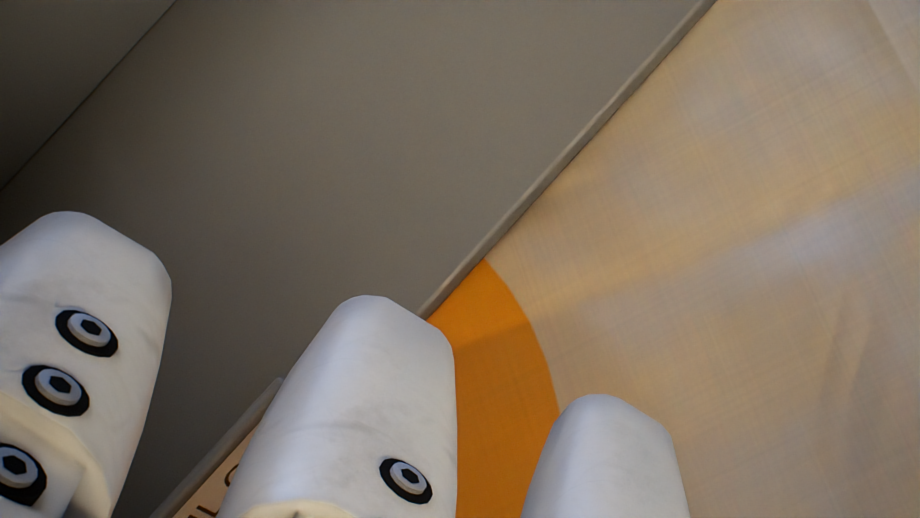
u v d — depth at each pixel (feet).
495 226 1.162
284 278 1.225
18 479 0.269
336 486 0.322
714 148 1.128
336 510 0.317
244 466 0.341
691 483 1.032
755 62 1.142
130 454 0.305
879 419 0.997
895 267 1.033
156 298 0.339
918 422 0.985
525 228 1.168
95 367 0.302
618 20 1.189
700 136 1.137
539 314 1.133
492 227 1.162
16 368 0.288
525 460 1.091
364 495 0.325
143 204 1.320
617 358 1.092
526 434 1.098
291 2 1.343
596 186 1.157
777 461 1.014
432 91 1.238
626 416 0.430
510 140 1.187
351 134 1.255
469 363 1.142
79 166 1.370
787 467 1.009
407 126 1.234
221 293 1.246
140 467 1.209
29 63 1.350
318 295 1.204
